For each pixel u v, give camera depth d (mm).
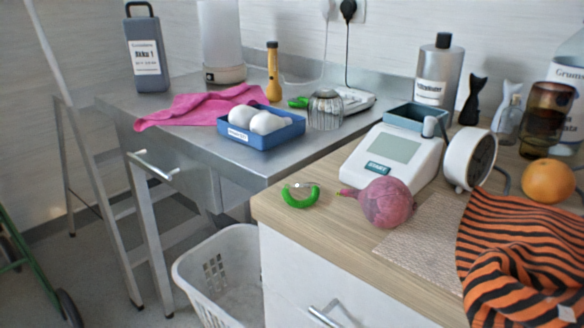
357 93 985
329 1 1062
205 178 871
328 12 1081
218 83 1164
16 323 1492
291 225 569
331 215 573
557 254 452
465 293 412
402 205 507
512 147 773
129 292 1547
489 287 396
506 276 399
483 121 897
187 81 1207
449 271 466
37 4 1606
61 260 1803
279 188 641
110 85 1590
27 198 1806
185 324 1482
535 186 572
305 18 1179
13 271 1742
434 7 915
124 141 1113
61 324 1486
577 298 404
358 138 817
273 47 969
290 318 693
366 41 1068
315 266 587
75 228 2007
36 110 1723
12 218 1785
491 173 681
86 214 2041
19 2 1560
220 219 2002
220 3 1069
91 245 1897
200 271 1491
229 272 1610
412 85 1006
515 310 382
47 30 1661
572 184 561
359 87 1119
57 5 1660
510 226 517
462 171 586
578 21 746
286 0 1203
